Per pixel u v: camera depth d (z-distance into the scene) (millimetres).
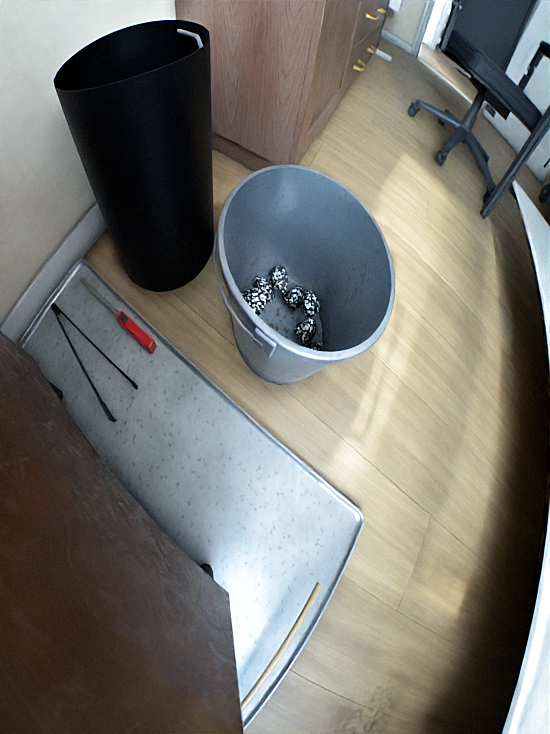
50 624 82
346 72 699
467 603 286
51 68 347
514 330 526
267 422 496
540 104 701
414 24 1356
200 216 494
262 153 666
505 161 1008
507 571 275
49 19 285
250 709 287
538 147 890
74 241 606
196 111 332
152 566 223
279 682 298
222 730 82
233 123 657
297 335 541
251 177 398
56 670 63
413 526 391
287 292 565
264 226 493
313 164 768
